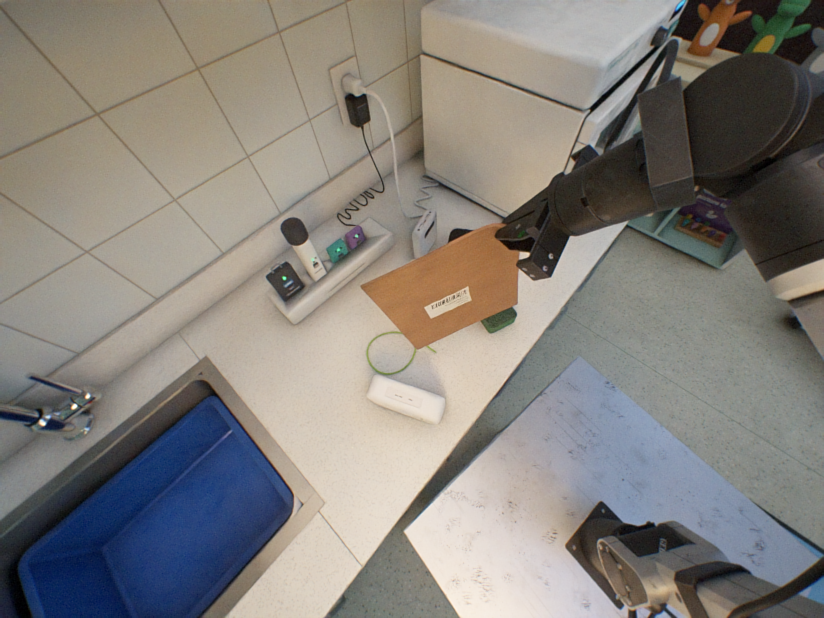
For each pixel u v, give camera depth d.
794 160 0.160
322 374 0.642
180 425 0.655
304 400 0.617
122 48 0.421
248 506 0.687
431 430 0.579
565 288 0.714
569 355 1.573
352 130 0.766
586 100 0.509
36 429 0.539
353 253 0.730
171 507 0.693
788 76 0.149
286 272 0.630
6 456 0.585
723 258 1.733
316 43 0.597
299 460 0.565
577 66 0.485
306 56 0.596
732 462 1.313
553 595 0.447
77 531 0.600
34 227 0.453
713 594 0.258
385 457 0.560
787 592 0.209
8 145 0.396
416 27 0.739
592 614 0.435
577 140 0.573
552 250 0.288
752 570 0.450
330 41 0.613
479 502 0.506
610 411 0.564
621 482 0.510
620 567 0.346
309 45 0.589
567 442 0.543
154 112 0.480
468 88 0.634
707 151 0.178
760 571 0.449
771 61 0.154
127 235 0.542
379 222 0.842
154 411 0.622
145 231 0.559
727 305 1.667
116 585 0.627
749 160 0.164
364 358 0.654
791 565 0.450
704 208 1.797
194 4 0.448
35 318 0.512
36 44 0.370
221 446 0.750
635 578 0.323
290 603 0.469
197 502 0.695
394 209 0.863
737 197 0.177
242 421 0.602
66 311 0.538
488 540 0.481
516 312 0.654
